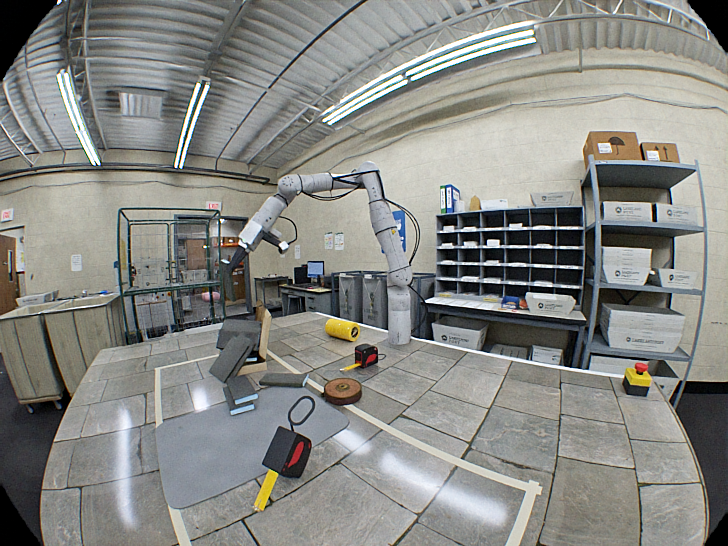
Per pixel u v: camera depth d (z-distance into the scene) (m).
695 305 0.819
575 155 1.488
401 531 0.208
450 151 2.318
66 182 1.648
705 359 0.682
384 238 0.860
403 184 2.784
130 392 0.421
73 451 0.152
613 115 1.129
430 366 0.717
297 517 0.224
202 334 0.979
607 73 1.007
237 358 0.608
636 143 0.845
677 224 0.686
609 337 1.122
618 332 1.073
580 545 0.108
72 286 1.988
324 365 0.738
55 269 1.695
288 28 1.338
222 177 4.037
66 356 0.847
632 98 0.926
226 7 0.918
